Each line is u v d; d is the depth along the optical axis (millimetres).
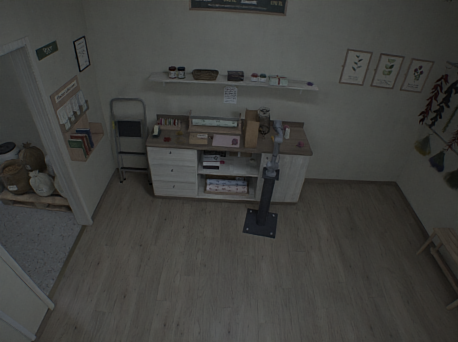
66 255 2671
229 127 3177
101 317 2202
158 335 2128
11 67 2870
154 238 2958
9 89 3045
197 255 2821
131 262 2690
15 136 3490
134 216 3189
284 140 3044
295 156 2930
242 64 2858
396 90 2951
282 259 2823
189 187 3250
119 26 2617
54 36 2103
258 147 2908
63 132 2359
